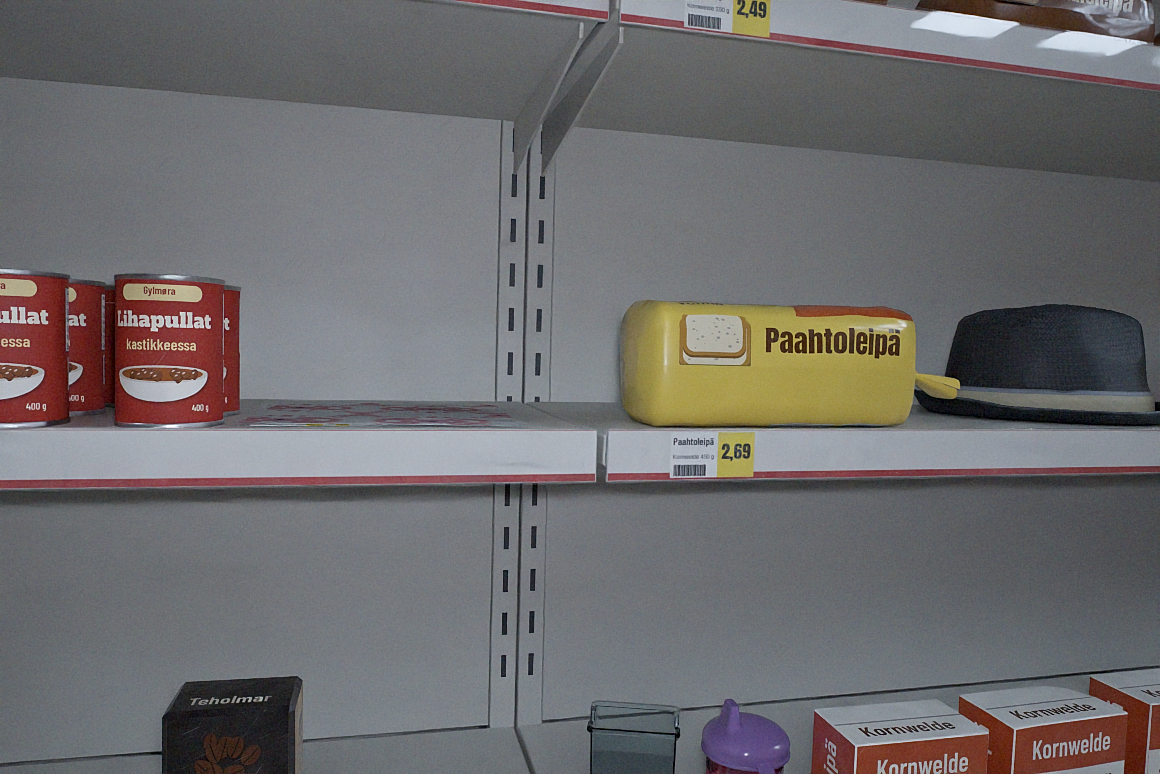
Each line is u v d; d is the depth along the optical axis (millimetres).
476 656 955
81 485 539
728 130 941
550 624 974
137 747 873
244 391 879
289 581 901
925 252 1065
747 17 631
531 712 970
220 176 861
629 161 965
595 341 967
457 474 598
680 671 1017
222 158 860
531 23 640
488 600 955
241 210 868
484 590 953
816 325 692
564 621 978
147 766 851
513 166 928
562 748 916
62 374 588
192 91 841
